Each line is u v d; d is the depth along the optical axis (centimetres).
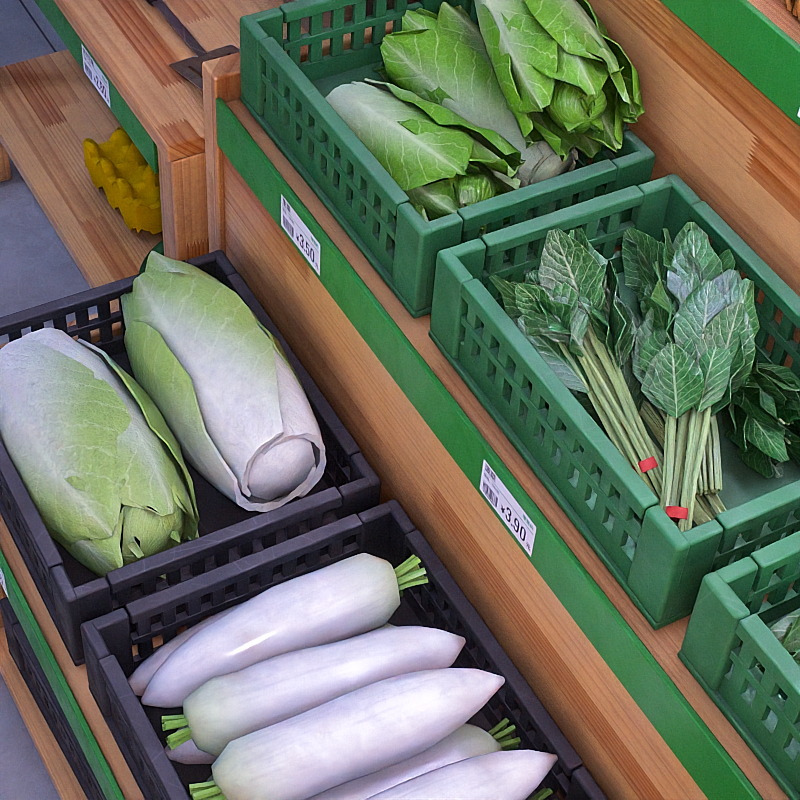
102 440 143.0
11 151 232.8
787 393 122.9
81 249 219.9
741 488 124.6
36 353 150.7
